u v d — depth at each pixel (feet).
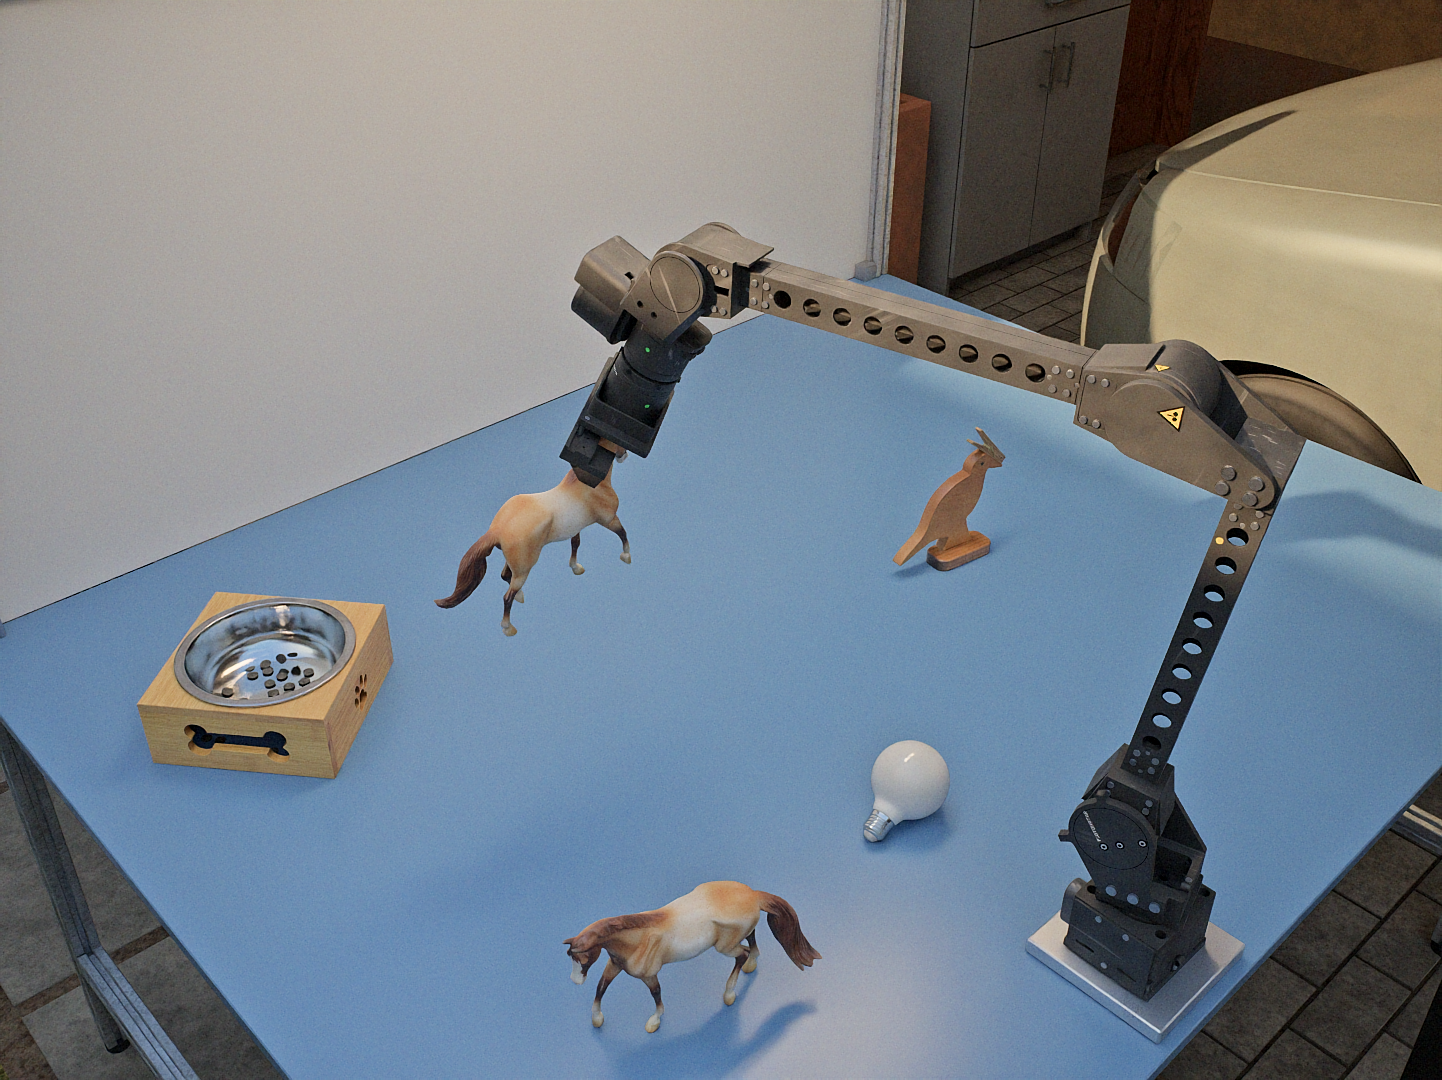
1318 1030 7.029
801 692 5.405
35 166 5.111
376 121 5.973
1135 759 3.965
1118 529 6.341
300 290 6.048
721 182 7.506
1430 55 15.272
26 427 5.472
